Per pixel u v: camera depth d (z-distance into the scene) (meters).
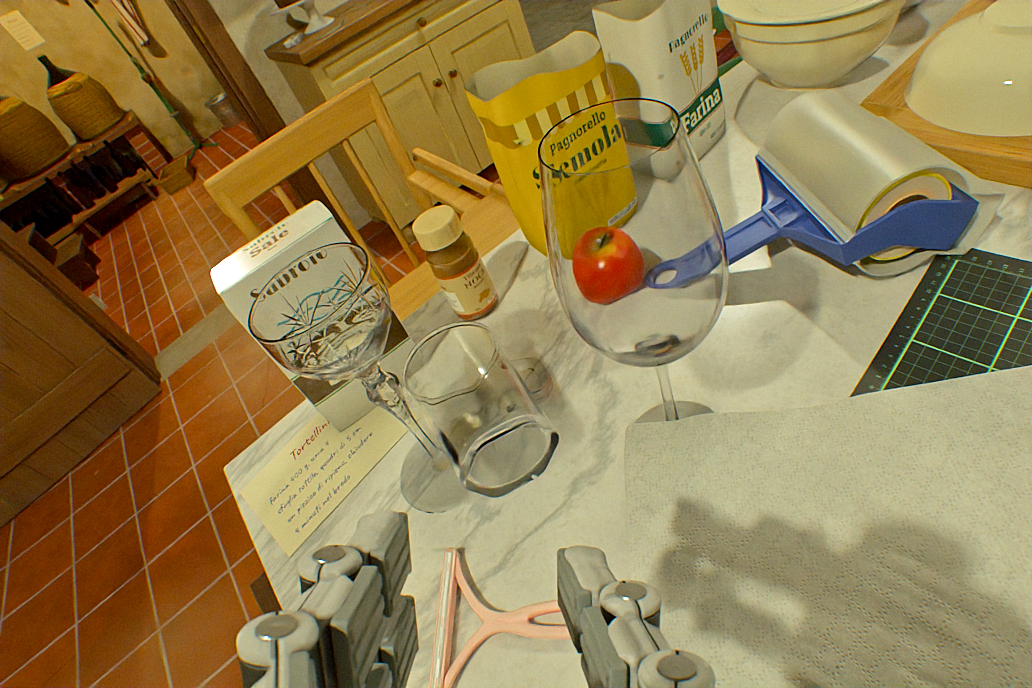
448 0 1.944
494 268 0.569
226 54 1.912
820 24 0.511
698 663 0.105
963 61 0.438
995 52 0.422
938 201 0.356
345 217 1.002
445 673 0.314
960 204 0.359
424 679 0.322
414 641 0.157
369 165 2.046
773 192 0.454
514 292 0.534
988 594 0.257
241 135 4.401
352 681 0.103
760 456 0.348
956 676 0.241
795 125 0.428
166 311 2.719
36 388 1.904
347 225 1.012
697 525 0.333
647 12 0.545
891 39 0.630
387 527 0.145
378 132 2.013
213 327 2.436
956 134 0.450
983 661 0.241
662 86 0.500
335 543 0.409
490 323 0.516
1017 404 0.308
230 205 0.880
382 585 0.126
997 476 0.288
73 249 3.324
